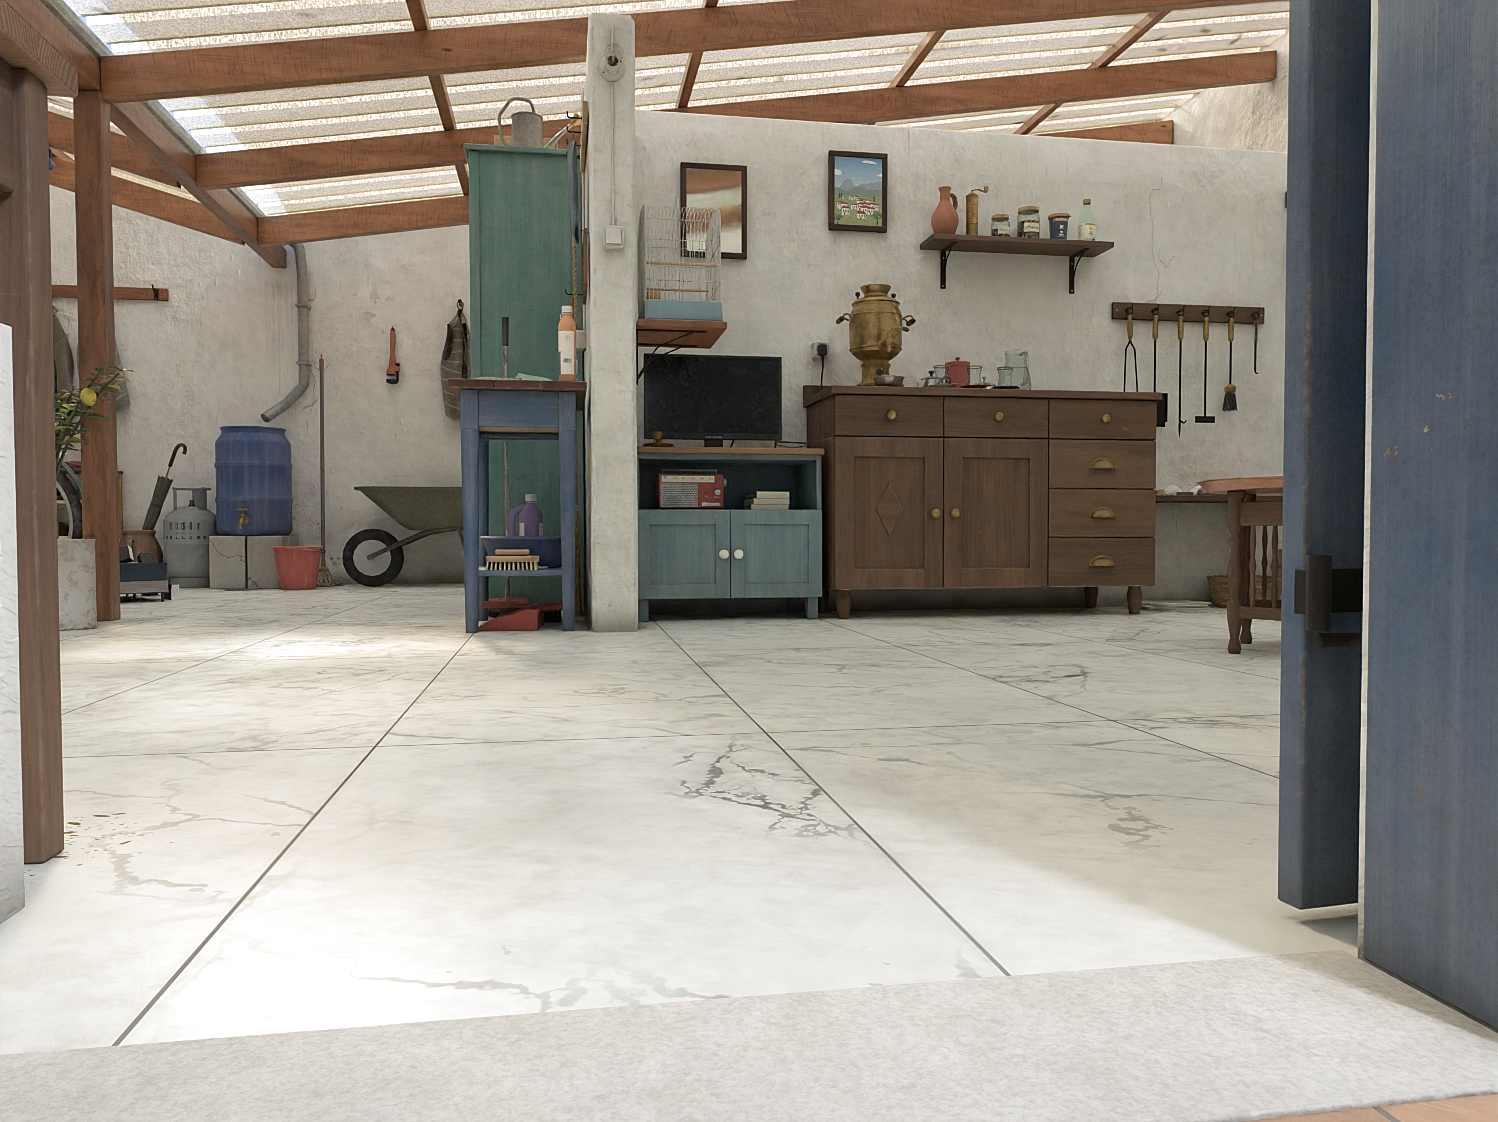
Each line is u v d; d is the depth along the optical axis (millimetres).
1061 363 4499
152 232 6354
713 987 770
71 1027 710
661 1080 632
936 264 4393
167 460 6406
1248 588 3058
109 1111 600
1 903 899
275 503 6165
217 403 6445
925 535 3931
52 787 1075
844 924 892
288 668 2565
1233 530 2808
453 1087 625
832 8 4328
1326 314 876
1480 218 699
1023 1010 723
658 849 1103
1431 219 739
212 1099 612
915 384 4339
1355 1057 658
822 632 3436
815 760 1528
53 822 1077
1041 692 2161
